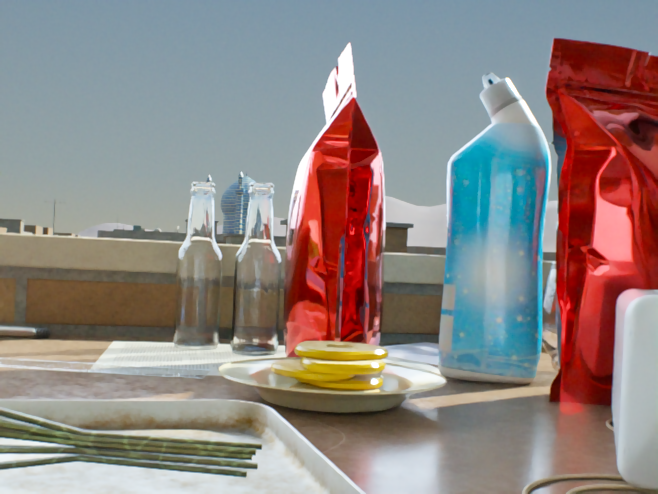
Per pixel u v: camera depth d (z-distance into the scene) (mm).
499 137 700
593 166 600
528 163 686
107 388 574
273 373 604
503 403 591
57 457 282
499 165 690
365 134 688
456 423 507
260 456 391
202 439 296
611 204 594
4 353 732
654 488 353
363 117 678
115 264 938
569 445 456
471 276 695
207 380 635
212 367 710
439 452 425
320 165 682
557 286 606
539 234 693
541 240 697
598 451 443
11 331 838
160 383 609
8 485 320
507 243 688
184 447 291
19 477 332
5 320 923
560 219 608
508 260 687
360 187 684
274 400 531
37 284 932
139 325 961
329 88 794
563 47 600
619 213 592
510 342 684
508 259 687
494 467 398
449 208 714
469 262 696
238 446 299
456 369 699
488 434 477
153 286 965
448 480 370
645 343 351
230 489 332
